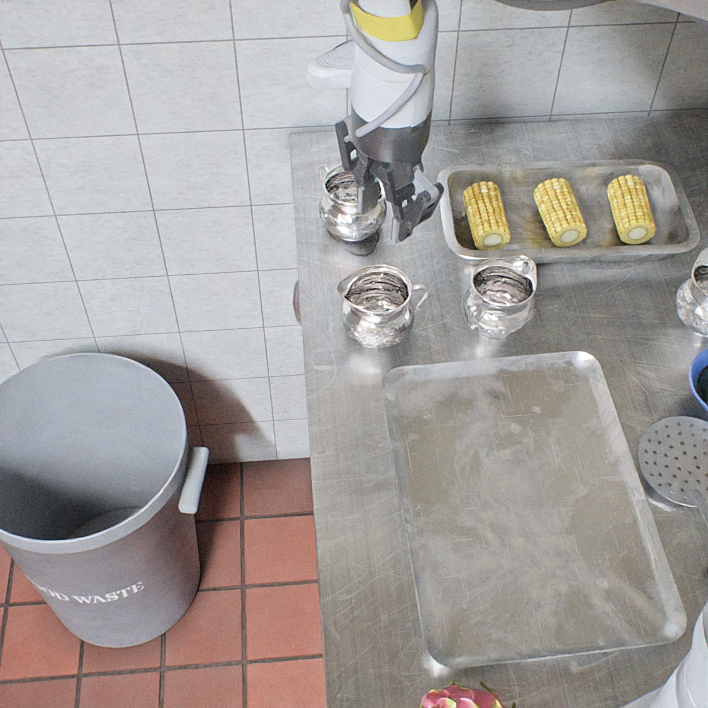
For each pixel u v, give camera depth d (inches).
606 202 52.93
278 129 56.49
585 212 52.43
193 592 75.20
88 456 73.63
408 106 34.12
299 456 84.01
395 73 32.95
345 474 42.31
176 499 62.98
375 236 51.16
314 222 51.73
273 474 83.17
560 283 49.33
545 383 45.33
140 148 56.67
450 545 40.18
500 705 33.63
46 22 49.86
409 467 42.44
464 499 41.51
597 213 52.40
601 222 51.98
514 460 42.74
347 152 39.44
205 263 64.55
